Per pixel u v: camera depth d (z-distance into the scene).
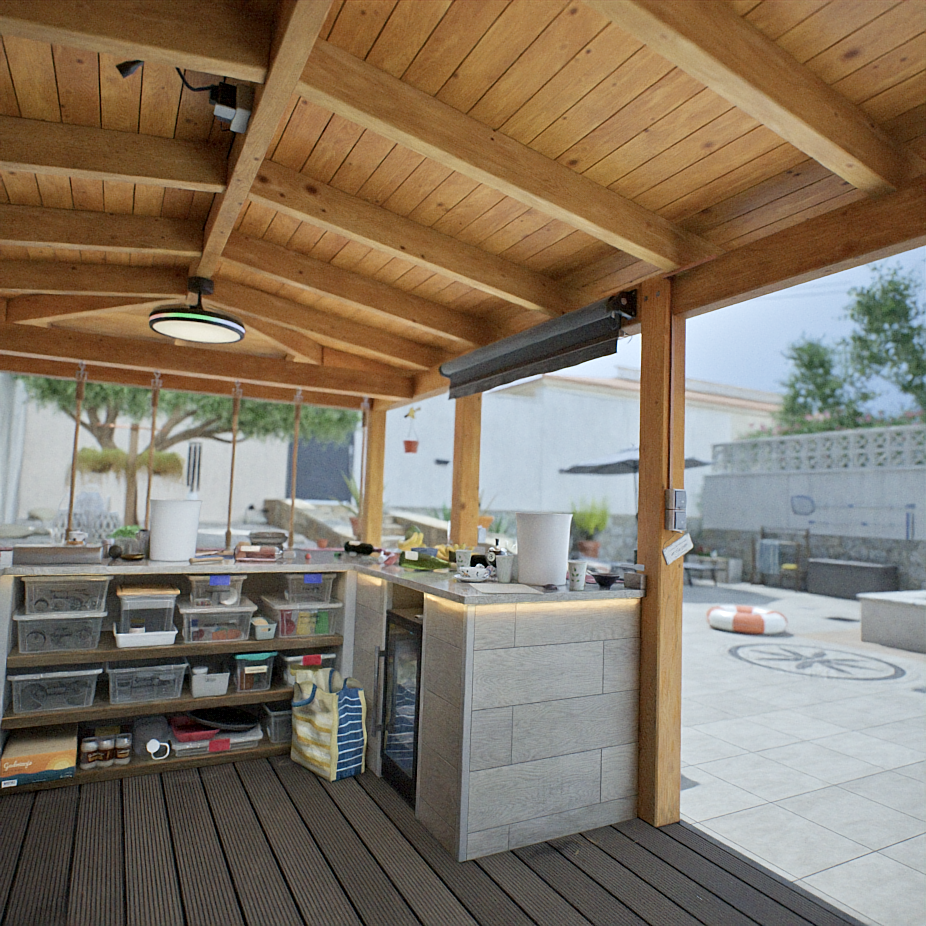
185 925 1.950
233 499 11.423
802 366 13.498
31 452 10.053
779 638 6.866
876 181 1.953
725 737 3.712
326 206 2.803
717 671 5.296
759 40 1.696
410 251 2.981
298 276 3.550
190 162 2.550
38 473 10.084
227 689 3.215
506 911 2.032
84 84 2.144
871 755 3.509
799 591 11.362
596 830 2.574
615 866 2.313
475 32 1.861
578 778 2.556
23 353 3.886
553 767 2.503
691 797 2.903
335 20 1.920
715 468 13.870
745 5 1.634
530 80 2.009
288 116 2.388
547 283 3.340
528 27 1.812
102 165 2.404
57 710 2.813
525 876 2.229
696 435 16.894
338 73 2.000
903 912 2.101
